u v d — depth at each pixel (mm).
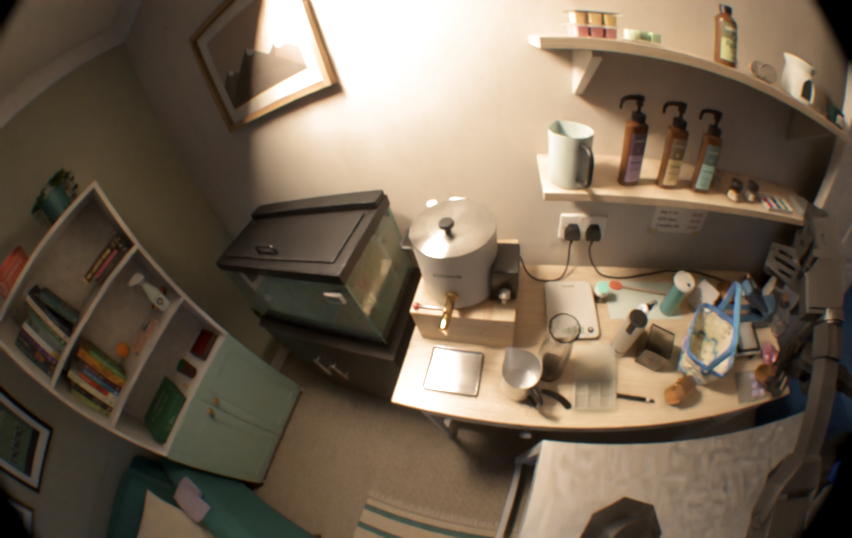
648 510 247
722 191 326
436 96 559
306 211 817
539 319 689
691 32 215
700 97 301
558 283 730
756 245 414
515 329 690
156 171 856
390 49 496
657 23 251
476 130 595
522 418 521
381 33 470
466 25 418
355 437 1253
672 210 525
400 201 828
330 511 952
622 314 607
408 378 671
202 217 1152
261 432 1135
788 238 300
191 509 492
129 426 533
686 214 509
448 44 460
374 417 1322
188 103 707
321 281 610
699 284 493
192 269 1105
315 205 795
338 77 573
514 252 569
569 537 289
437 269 543
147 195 828
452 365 666
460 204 603
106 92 480
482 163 655
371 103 612
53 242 343
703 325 434
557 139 404
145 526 305
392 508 938
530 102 503
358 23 459
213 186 1048
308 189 898
